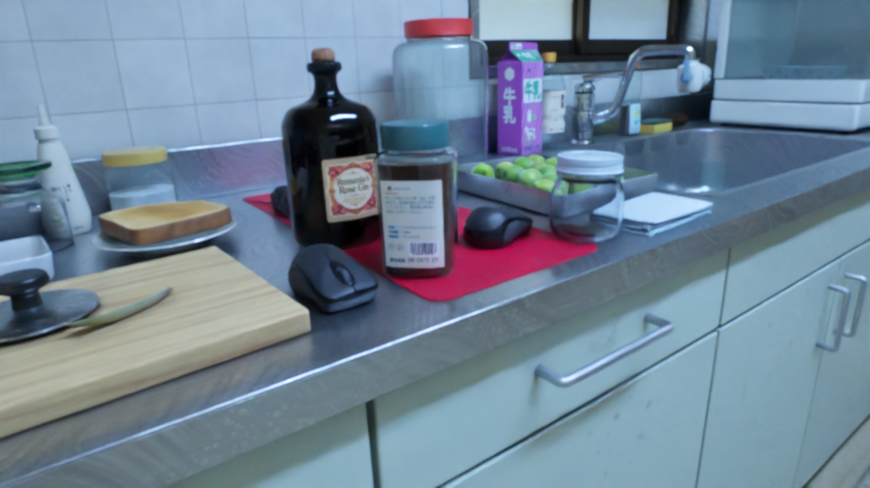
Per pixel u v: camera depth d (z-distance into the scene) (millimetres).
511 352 503
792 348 953
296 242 643
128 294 454
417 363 413
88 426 314
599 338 583
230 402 331
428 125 475
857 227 1016
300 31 940
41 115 676
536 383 536
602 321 579
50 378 329
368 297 462
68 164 699
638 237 611
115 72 795
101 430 310
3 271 513
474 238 585
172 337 376
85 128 789
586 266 526
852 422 1351
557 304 497
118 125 813
